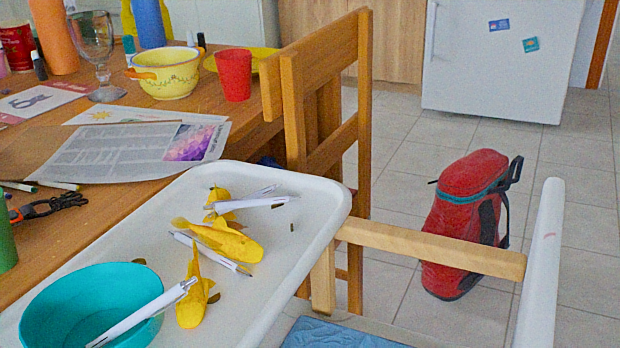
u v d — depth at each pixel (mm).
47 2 1149
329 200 686
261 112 989
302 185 720
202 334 492
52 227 678
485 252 596
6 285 582
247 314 512
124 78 1190
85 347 456
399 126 2680
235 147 1019
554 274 400
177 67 1009
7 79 1220
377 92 3110
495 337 1449
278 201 668
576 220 1908
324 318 749
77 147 872
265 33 3101
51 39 1185
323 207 672
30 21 3388
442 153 2404
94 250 596
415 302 1580
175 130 916
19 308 518
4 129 964
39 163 825
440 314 1533
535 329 351
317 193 703
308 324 711
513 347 495
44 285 544
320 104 1372
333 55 958
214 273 568
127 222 640
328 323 711
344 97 3062
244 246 566
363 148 1153
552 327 357
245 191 715
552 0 2271
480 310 1540
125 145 871
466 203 1398
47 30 1175
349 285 1425
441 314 1532
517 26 2379
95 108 1035
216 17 3172
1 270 595
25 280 588
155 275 499
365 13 1007
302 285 1003
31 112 1024
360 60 1057
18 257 625
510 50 2441
